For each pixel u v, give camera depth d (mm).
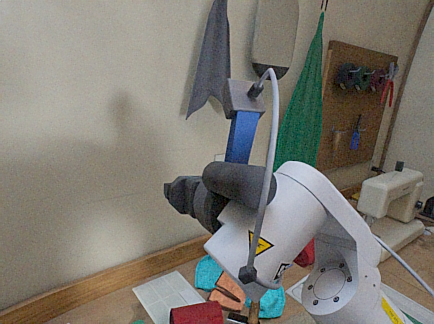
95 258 764
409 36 1595
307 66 1016
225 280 825
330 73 1182
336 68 1200
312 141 1157
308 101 1182
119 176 746
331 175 1472
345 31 1215
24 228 641
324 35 1134
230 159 337
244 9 859
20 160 602
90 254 752
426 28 1609
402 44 1574
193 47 784
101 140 693
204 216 327
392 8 1400
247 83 334
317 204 249
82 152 673
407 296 920
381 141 1755
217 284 815
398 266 1061
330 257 297
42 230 664
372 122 1548
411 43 1635
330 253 294
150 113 754
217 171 273
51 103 609
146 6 680
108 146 708
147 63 715
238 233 240
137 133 746
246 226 242
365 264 253
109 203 748
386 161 1800
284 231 238
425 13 1611
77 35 608
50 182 647
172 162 838
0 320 655
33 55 572
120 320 721
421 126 1649
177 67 770
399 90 1712
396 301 884
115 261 805
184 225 931
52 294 701
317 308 263
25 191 623
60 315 729
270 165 202
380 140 1741
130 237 815
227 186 244
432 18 1593
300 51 1069
